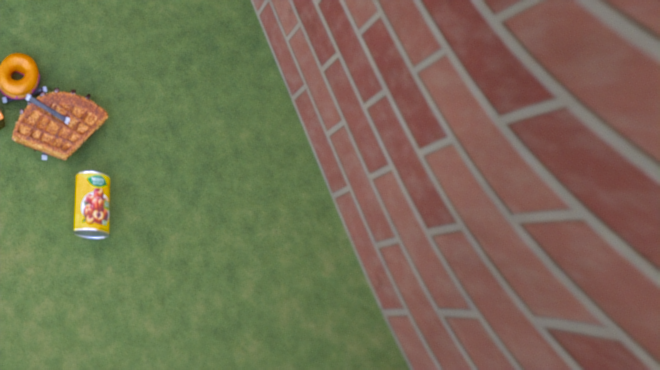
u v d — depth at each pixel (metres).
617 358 0.704
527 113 0.687
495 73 0.705
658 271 0.652
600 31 0.626
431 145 0.809
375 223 0.959
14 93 1.103
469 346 0.840
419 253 0.875
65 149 1.045
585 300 0.703
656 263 0.651
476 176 0.756
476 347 0.831
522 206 0.718
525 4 0.666
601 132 0.644
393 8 0.829
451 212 0.803
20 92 1.102
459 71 0.745
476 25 0.714
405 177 0.869
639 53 0.613
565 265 0.704
